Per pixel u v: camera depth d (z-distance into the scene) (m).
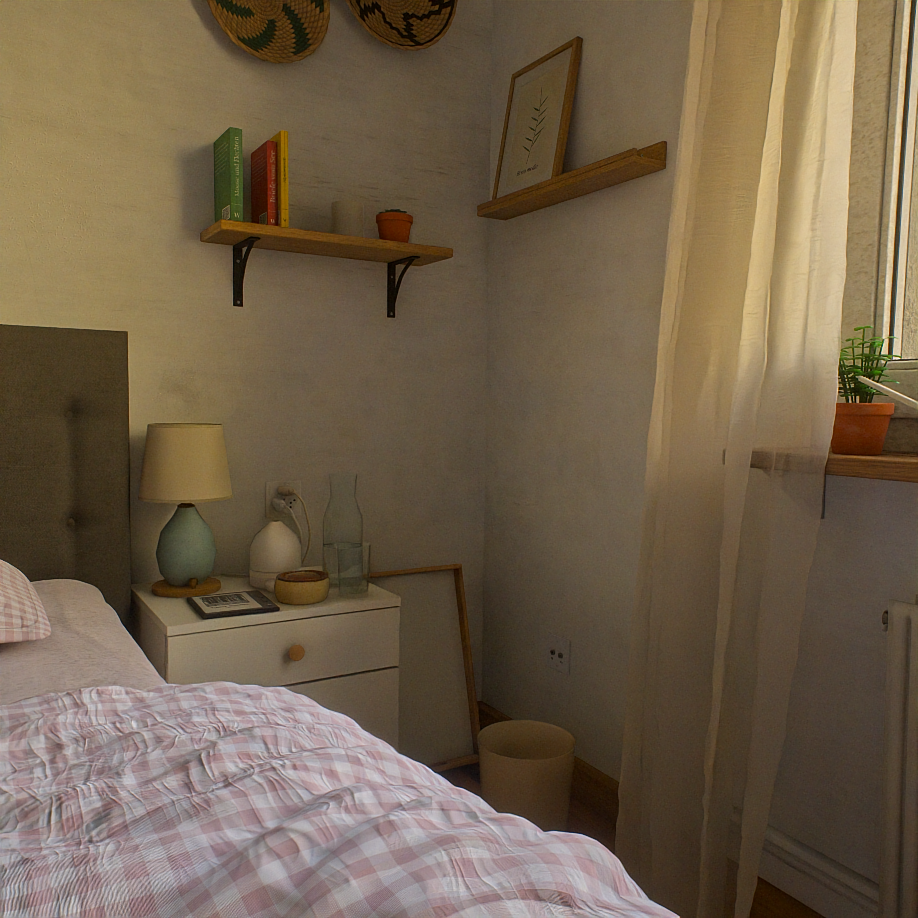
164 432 1.651
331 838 0.406
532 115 2.032
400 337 2.149
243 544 1.974
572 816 1.894
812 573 1.433
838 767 1.404
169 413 1.868
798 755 1.469
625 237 1.808
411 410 2.180
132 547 1.847
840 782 1.402
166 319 1.851
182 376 1.877
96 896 0.389
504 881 0.377
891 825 1.193
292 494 1.953
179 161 1.845
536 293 2.087
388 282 2.117
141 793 0.477
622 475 1.832
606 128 1.853
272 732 0.550
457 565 2.190
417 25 2.090
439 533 2.249
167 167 1.833
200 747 0.529
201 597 1.644
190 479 1.650
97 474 1.620
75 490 1.609
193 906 0.380
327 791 0.482
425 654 2.153
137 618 1.706
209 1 1.815
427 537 2.230
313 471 2.051
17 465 1.550
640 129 1.763
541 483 2.087
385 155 2.095
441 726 2.140
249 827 0.443
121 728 0.572
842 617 1.388
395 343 2.143
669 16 1.689
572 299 1.966
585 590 1.951
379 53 2.069
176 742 0.537
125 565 1.665
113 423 1.629
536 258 2.084
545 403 2.065
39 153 1.708
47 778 0.514
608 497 1.873
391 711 1.714
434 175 2.169
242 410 1.951
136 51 1.788
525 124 2.053
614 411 1.850
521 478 2.161
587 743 1.959
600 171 1.738
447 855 0.383
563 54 1.955
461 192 2.214
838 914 1.381
